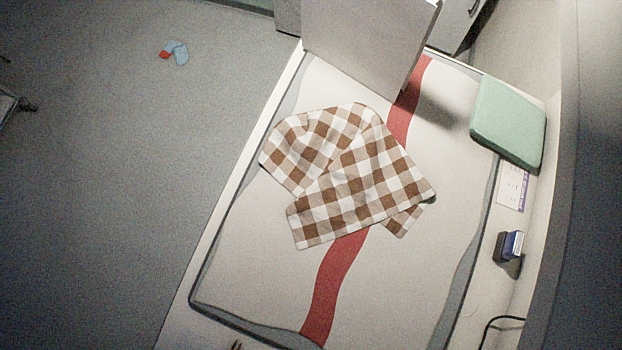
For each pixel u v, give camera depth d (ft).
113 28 6.330
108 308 4.650
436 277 1.987
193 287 1.980
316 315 1.930
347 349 1.863
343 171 2.088
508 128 2.168
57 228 5.027
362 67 2.221
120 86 5.857
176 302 1.984
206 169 5.350
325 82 2.398
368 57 2.088
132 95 5.789
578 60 0.681
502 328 1.897
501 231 2.109
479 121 2.158
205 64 5.958
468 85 2.401
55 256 4.876
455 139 2.267
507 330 1.829
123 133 5.557
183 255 4.938
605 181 0.585
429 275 1.993
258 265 2.021
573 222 0.559
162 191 5.240
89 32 6.335
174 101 5.731
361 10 1.767
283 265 2.021
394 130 2.285
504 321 1.915
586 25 0.722
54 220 5.069
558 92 2.216
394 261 2.024
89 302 4.664
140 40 6.186
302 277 1.999
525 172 2.228
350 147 2.099
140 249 4.955
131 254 4.927
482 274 2.025
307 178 2.172
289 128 2.162
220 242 2.060
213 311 1.936
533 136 2.178
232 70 5.908
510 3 4.193
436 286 1.970
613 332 0.491
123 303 4.686
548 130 2.246
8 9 6.744
